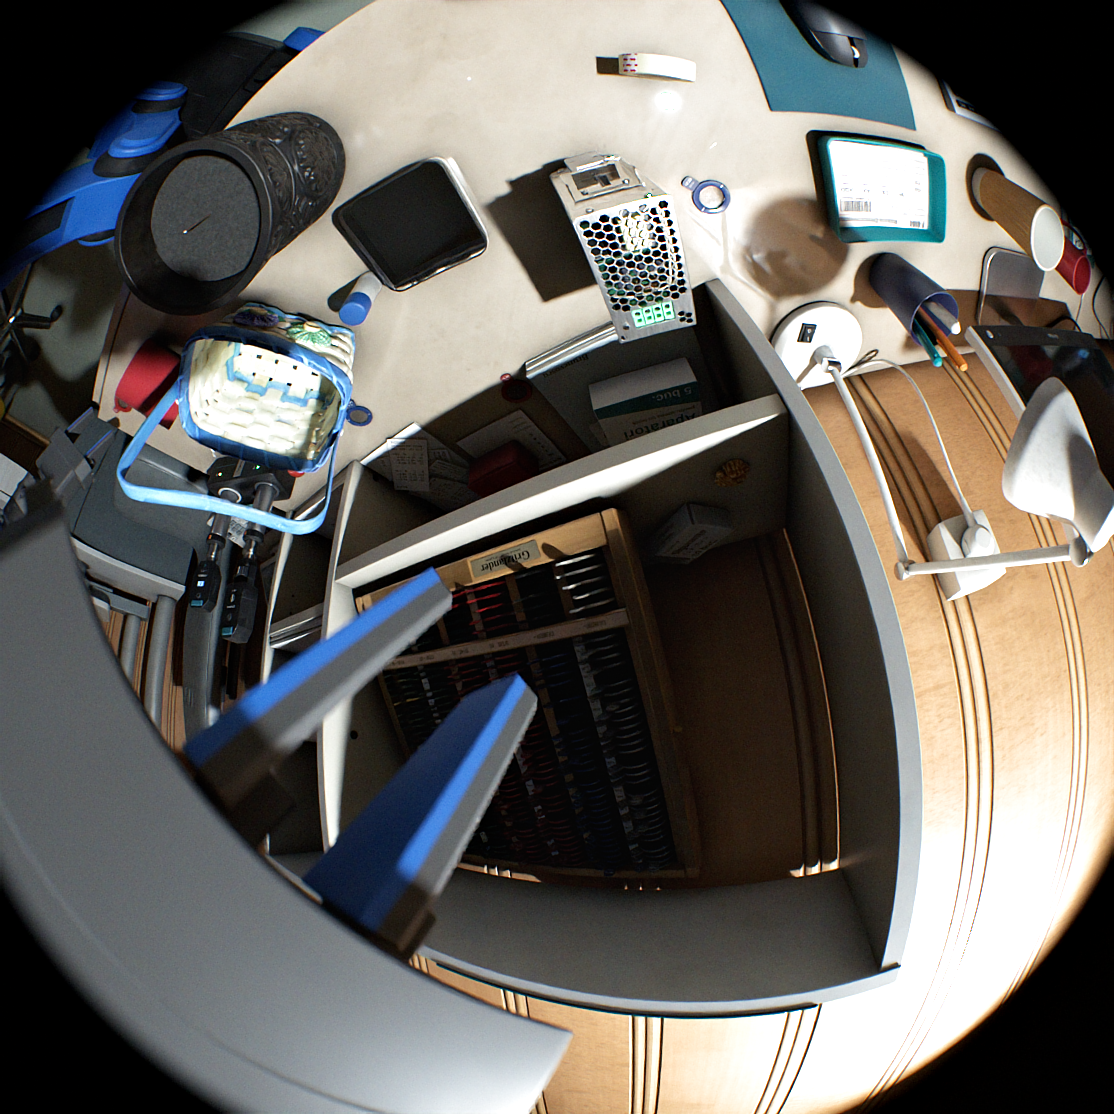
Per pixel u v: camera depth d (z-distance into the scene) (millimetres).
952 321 171
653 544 412
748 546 448
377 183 195
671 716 332
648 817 355
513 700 78
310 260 249
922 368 356
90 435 765
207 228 118
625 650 346
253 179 90
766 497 354
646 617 329
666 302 233
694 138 167
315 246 236
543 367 402
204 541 1007
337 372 278
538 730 404
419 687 463
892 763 152
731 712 401
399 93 115
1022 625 220
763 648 405
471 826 54
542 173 211
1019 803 150
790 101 97
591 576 357
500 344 392
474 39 75
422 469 568
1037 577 213
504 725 72
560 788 394
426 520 660
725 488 338
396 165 183
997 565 165
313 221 195
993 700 226
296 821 469
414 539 400
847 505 204
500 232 266
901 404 371
